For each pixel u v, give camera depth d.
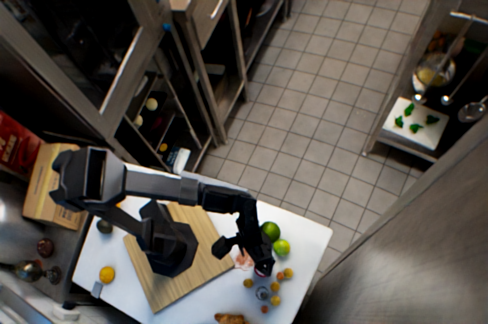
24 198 0.801
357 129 1.335
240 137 1.511
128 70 0.696
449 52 0.608
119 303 0.802
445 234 0.182
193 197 0.358
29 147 0.755
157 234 0.593
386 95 1.273
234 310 0.712
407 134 1.099
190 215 0.709
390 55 1.243
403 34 1.211
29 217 0.755
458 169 0.196
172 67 1.375
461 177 0.185
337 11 1.291
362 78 1.297
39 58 0.474
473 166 0.171
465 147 0.197
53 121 0.759
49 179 0.716
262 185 1.501
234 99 1.323
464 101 1.024
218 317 0.693
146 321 0.779
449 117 1.050
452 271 0.155
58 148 0.702
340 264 0.728
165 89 1.421
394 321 0.220
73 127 0.756
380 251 0.360
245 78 1.296
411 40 1.204
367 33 1.262
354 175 1.365
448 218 0.186
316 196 1.429
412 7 1.181
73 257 0.855
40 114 0.733
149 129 1.003
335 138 1.372
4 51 0.441
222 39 1.298
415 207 0.275
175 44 0.812
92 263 0.823
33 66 0.473
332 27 1.309
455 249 0.160
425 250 0.209
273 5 1.207
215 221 0.710
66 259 0.855
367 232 0.519
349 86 1.321
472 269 0.134
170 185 0.343
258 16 1.234
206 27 0.819
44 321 0.705
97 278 0.820
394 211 0.366
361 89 1.306
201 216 0.701
